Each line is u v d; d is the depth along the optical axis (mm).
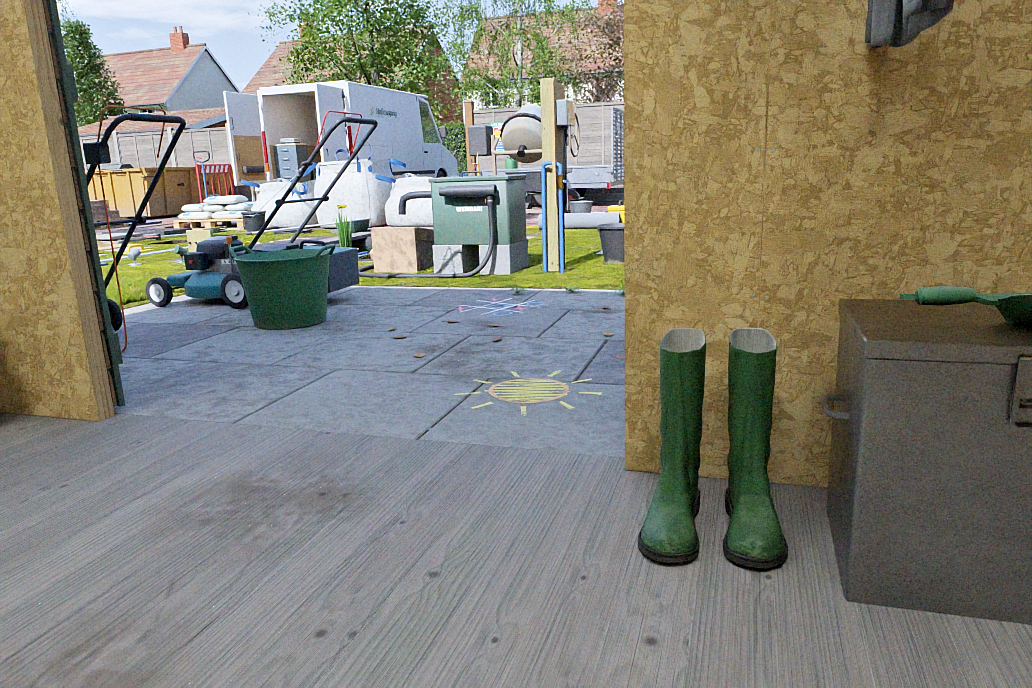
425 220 8952
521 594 1214
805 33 1364
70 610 1213
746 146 1443
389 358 2788
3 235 2109
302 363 2763
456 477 1686
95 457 1890
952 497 1071
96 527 1505
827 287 1460
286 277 3295
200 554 1382
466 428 2007
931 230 1379
